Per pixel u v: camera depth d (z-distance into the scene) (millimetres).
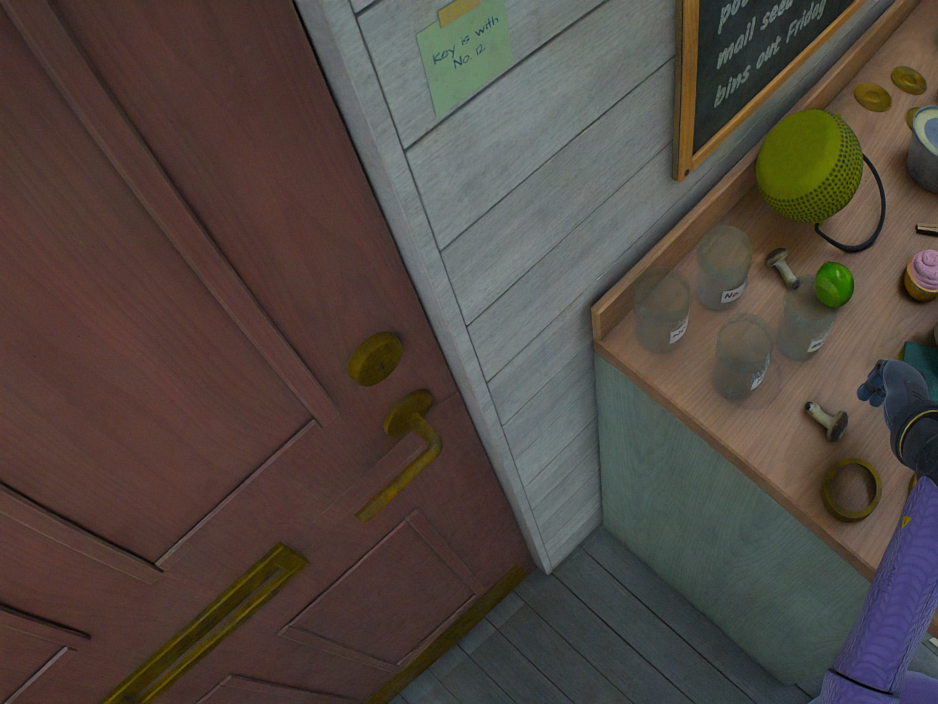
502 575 1551
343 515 884
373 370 716
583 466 1343
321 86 490
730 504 985
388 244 643
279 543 814
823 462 831
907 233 954
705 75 769
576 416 1147
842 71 1044
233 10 406
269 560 808
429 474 981
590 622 1639
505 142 617
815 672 1210
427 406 847
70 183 396
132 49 375
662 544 1428
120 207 433
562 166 699
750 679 1500
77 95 361
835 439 824
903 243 948
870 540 773
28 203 382
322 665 1159
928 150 916
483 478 1123
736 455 861
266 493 739
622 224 861
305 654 1078
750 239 995
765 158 941
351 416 765
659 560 1543
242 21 415
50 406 478
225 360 585
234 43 421
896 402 651
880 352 881
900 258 938
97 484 556
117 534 608
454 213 628
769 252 980
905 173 1002
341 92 493
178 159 444
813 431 852
